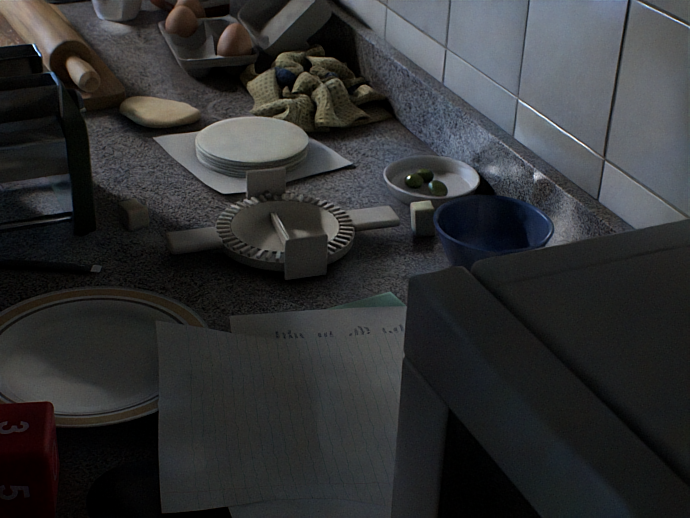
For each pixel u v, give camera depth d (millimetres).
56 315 993
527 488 464
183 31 1547
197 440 866
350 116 1374
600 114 1065
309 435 882
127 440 877
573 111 1103
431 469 545
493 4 1200
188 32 1550
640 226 1040
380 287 1078
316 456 860
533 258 545
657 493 410
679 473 424
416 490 566
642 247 558
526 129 1184
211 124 1330
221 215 1145
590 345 485
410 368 548
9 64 1125
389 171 1242
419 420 548
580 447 431
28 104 1069
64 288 1056
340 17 1509
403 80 1372
